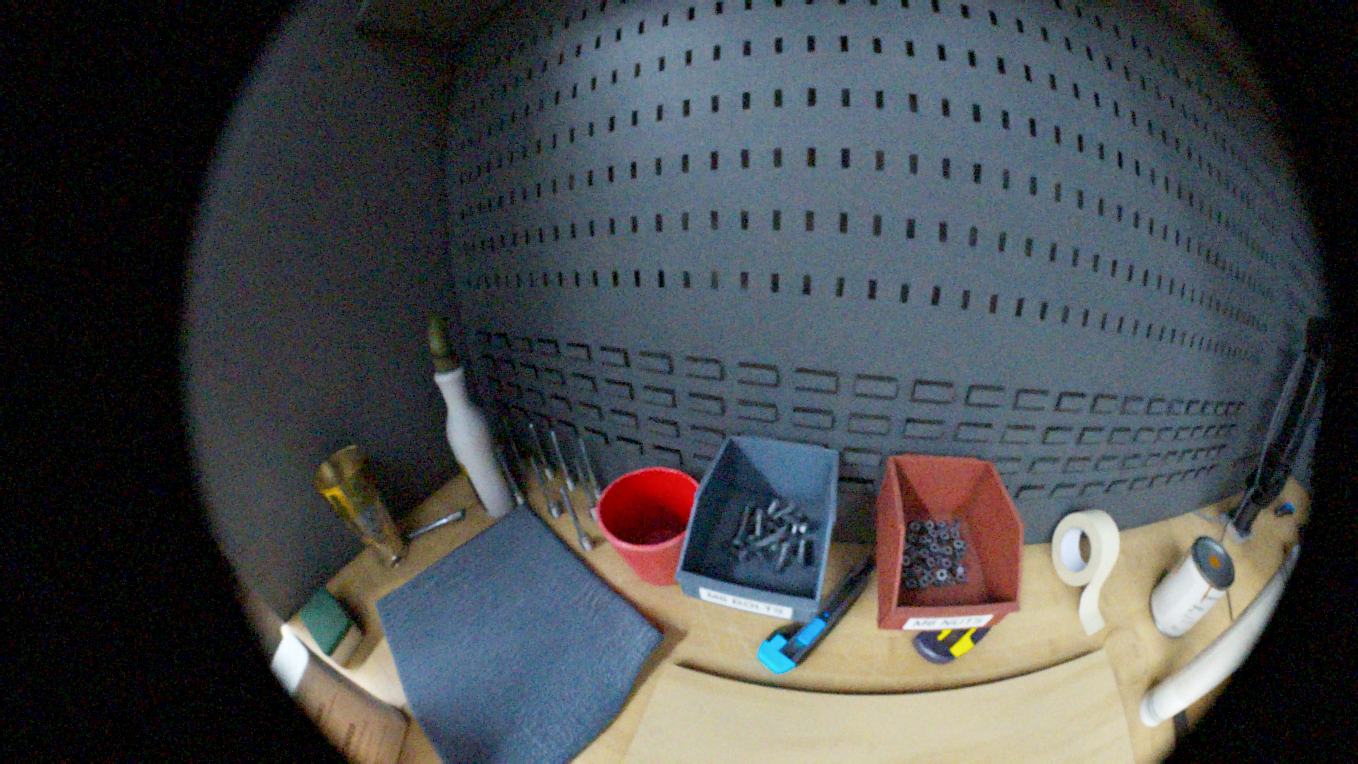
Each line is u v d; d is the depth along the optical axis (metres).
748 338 0.282
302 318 0.136
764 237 0.250
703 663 0.205
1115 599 0.160
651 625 0.224
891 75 0.183
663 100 0.227
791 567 0.242
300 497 0.107
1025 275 0.206
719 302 0.277
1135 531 0.228
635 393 0.334
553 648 0.187
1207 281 0.127
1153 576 0.150
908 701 0.148
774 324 0.272
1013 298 0.215
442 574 0.213
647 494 0.331
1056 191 0.230
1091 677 0.092
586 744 0.110
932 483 0.275
